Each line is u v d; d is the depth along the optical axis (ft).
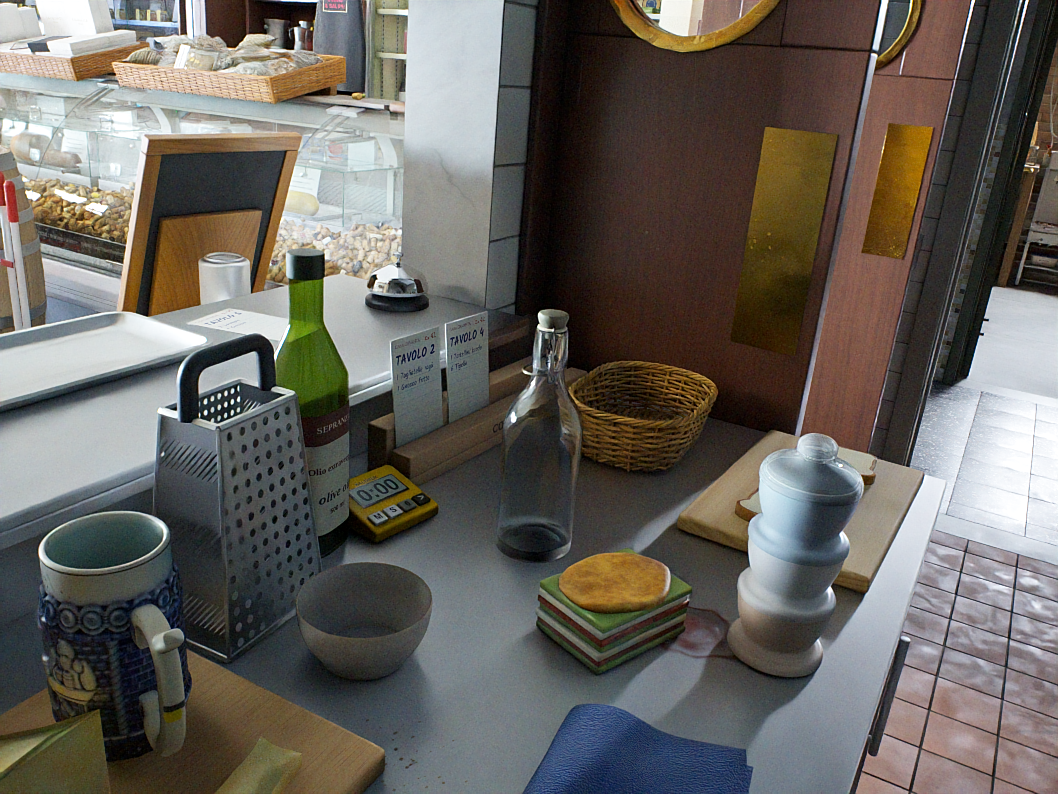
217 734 1.776
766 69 3.481
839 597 2.570
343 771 1.711
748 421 3.924
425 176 3.922
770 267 3.680
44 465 2.172
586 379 3.561
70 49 12.209
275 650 2.143
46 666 1.604
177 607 1.659
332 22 16.840
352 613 2.243
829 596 2.212
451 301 3.978
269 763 1.676
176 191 3.743
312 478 2.425
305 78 10.832
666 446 3.463
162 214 3.763
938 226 8.602
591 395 3.635
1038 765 6.148
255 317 3.493
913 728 6.428
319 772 1.704
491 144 3.704
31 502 1.996
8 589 2.128
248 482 2.359
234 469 2.306
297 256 2.265
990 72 8.020
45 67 12.512
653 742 1.897
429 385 3.122
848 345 6.592
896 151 6.056
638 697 2.086
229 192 3.966
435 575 2.515
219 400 2.174
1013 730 6.481
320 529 2.493
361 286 4.109
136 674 1.608
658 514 2.976
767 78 3.488
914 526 3.038
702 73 3.624
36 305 10.633
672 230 3.880
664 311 4.005
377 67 17.418
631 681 2.140
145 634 1.497
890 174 6.116
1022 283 23.581
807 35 3.365
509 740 1.919
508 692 2.067
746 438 3.682
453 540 2.708
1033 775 6.050
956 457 11.476
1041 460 11.611
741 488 3.082
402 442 3.044
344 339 3.326
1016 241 22.363
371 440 3.021
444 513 2.866
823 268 3.567
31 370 2.758
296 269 2.278
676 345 4.018
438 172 3.880
